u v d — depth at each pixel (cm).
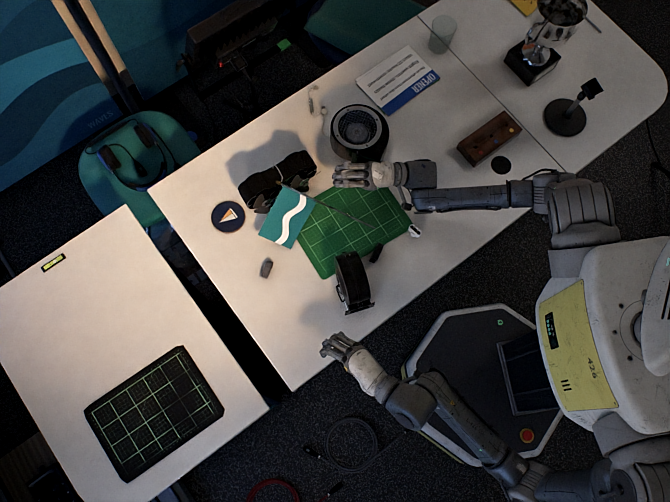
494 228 161.6
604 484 98.7
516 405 193.9
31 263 235.1
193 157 189.5
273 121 170.5
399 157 167.6
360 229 160.6
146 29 201.3
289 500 210.4
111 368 149.1
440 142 169.2
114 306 153.8
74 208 242.4
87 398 146.9
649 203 246.9
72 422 145.2
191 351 150.5
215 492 210.8
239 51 179.8
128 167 187.2
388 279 156.9
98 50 193.9
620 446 92.0
